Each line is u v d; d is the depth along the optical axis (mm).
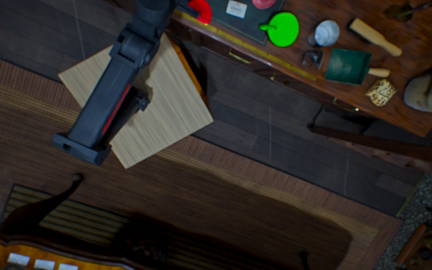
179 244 2052
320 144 1949
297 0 837
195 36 1192
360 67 908
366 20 872
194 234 2046
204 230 2044
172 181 1916
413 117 975
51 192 1856
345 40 882
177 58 856
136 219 1966
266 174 1968
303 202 2058
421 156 995
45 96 1690
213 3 817
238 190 1982
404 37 898
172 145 1846
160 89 876
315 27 815
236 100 1809
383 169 2048
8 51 1615
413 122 980
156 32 524
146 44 493
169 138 922
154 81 868
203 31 835
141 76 860
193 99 894
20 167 1793
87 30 1619
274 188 2004
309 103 1860
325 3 847
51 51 1632
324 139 1941
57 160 1802
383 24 881
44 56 1636
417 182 2101
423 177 2094
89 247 1287
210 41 1160
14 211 1262
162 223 1996
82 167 1830
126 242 1966
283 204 2047
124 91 498
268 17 842
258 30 849
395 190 2104
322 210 2091
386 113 962
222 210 2014
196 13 592
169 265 1382
